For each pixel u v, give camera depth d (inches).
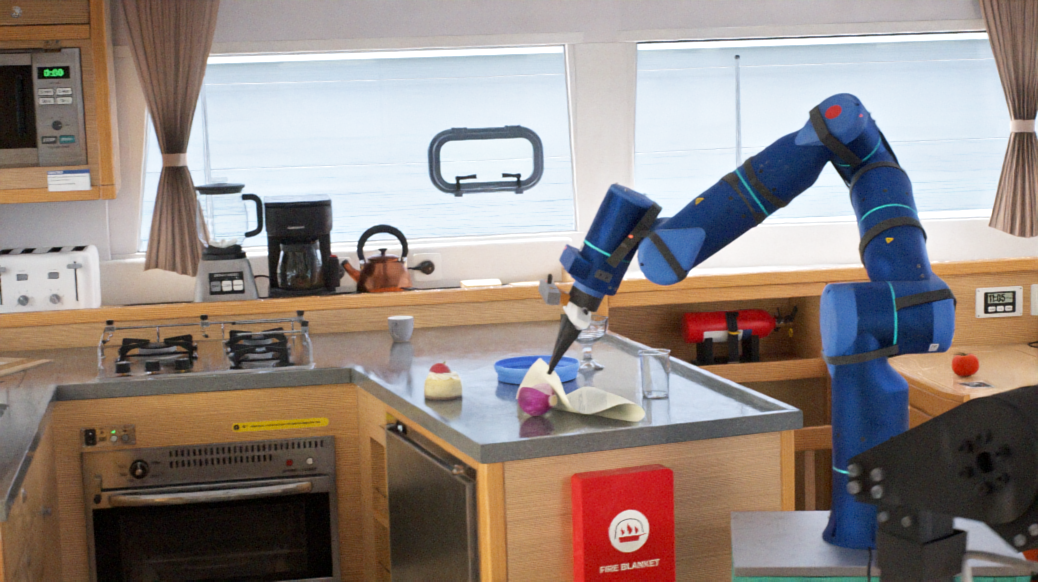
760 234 201.51
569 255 132.24
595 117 199.33
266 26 191.96
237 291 181.59
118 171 185.65
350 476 157.59
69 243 190.23
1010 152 198.32
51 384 152.26
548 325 180.18
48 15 171.34
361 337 176.29
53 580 145.42
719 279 187.01
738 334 194.22
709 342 193.43
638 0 198.18
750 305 200.98
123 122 190.62
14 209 188.84
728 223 125.89
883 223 119.09
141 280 191.41
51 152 172.48
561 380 148.61
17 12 170.60
